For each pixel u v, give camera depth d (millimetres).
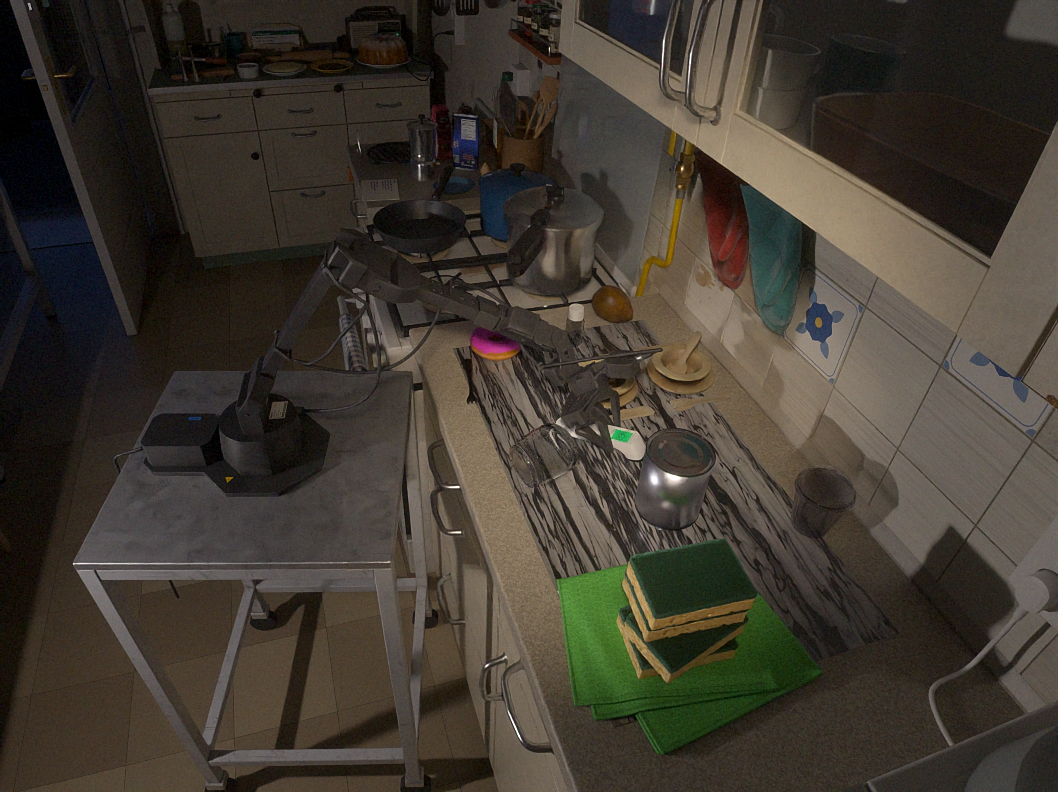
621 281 1645
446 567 1698
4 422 2492
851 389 1078
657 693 843
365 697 1760
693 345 1371
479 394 1300
